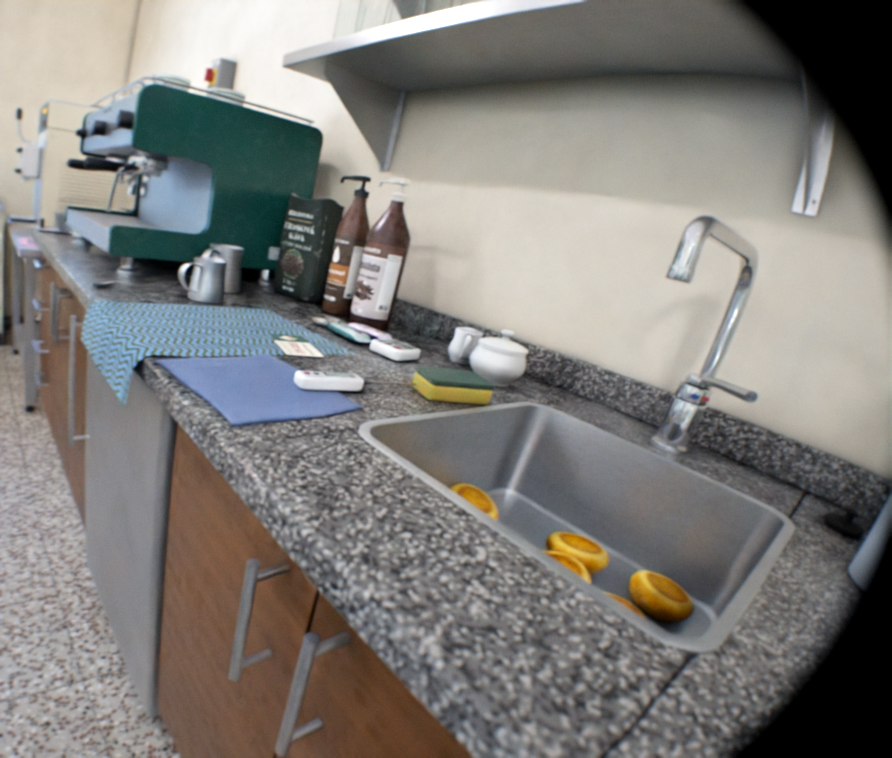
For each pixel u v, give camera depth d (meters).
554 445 0.707
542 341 0.886
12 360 2.701
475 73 0.892
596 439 0.657
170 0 2.406
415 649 0.254
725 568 0.529
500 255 0.946
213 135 1.105
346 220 1.060
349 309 1.127
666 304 0.716
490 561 0.336
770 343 0.608
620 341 0.776
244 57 1.743
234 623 0.560
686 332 0.696
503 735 0.209
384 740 0.354
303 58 1.006
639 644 0.274
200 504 0.620
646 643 0.276
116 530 0.966
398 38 0.790
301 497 0.373
